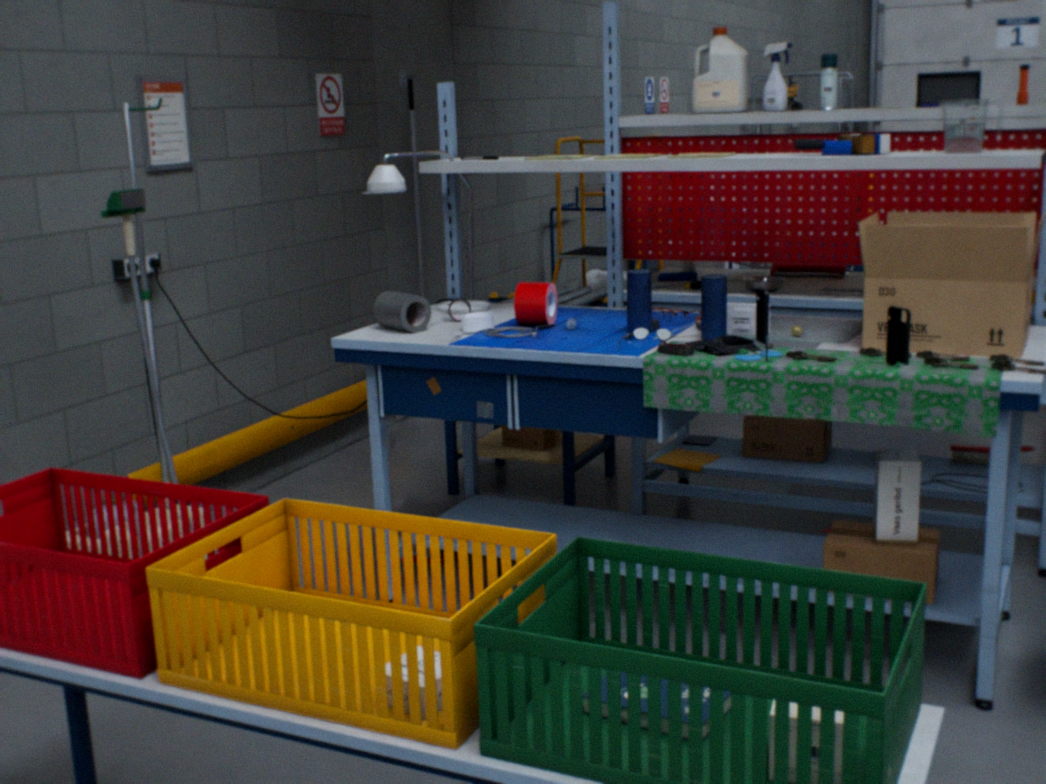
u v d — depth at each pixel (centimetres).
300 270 535.6
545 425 346.4
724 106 409.8
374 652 190.5
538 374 340.5
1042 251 343.7
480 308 403.6
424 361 356.0
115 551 267.1
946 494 408.1
